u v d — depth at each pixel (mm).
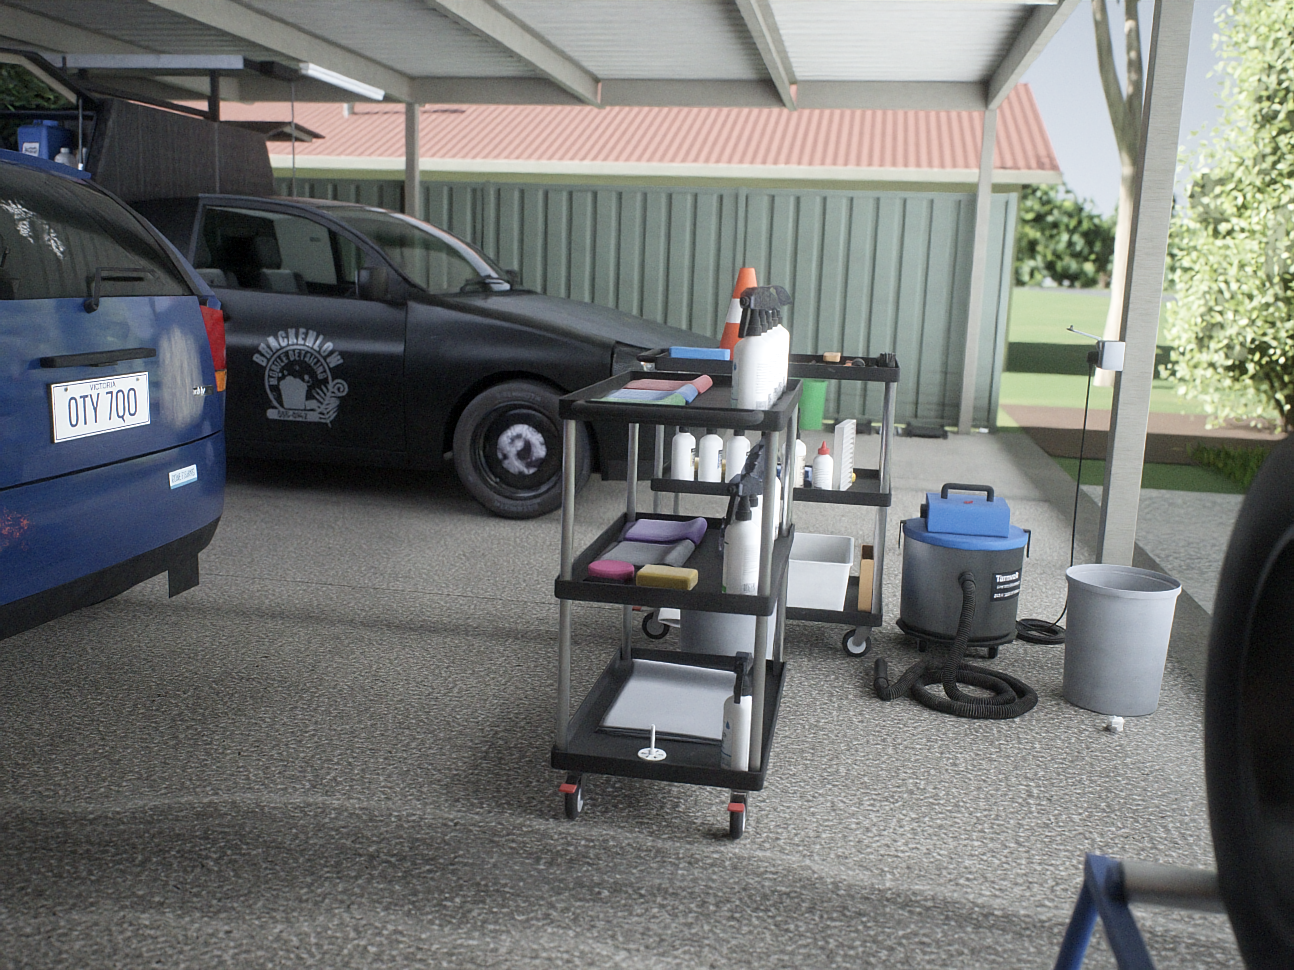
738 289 3710
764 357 2312
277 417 5543
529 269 9536
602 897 2206
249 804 2528
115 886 2184
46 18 7407
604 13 6728
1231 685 1408
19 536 2655
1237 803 1364
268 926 2072
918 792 2705
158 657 3422
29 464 2676
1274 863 1286
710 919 2145
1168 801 2705
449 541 4966
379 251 5438
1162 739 3075
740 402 2326
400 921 2102
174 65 6862
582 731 2663
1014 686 3366
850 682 3421
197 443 3385
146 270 3160
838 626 3962
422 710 3091
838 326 9190
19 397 2635
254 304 5492
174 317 3262
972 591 3412
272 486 6010
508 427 5404
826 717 3144
